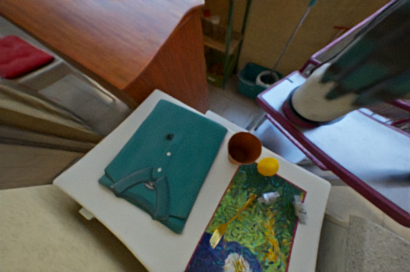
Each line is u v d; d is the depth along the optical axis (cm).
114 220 33.2
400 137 37.0
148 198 33.9
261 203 32.9
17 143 92.1
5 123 88.4
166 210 32.1
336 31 93.7
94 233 37.3
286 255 29.4
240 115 139.2
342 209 104.6
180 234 31.3
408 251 27.8
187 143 38.7
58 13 48.2
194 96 88.0
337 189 109.4
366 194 33.6
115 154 39.6
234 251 29.7
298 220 31.5
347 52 11.0
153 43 43.9
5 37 112.2
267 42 116.5
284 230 30.8
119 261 34.6
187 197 32.5
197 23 56.9
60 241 32.8
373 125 38.4
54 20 46.9
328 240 33.2
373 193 32.5
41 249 30.6
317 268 32.9
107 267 32.5
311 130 38.6
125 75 39.0
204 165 35.1
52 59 108.7
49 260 29.6
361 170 34.2
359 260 27.6
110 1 51.3
